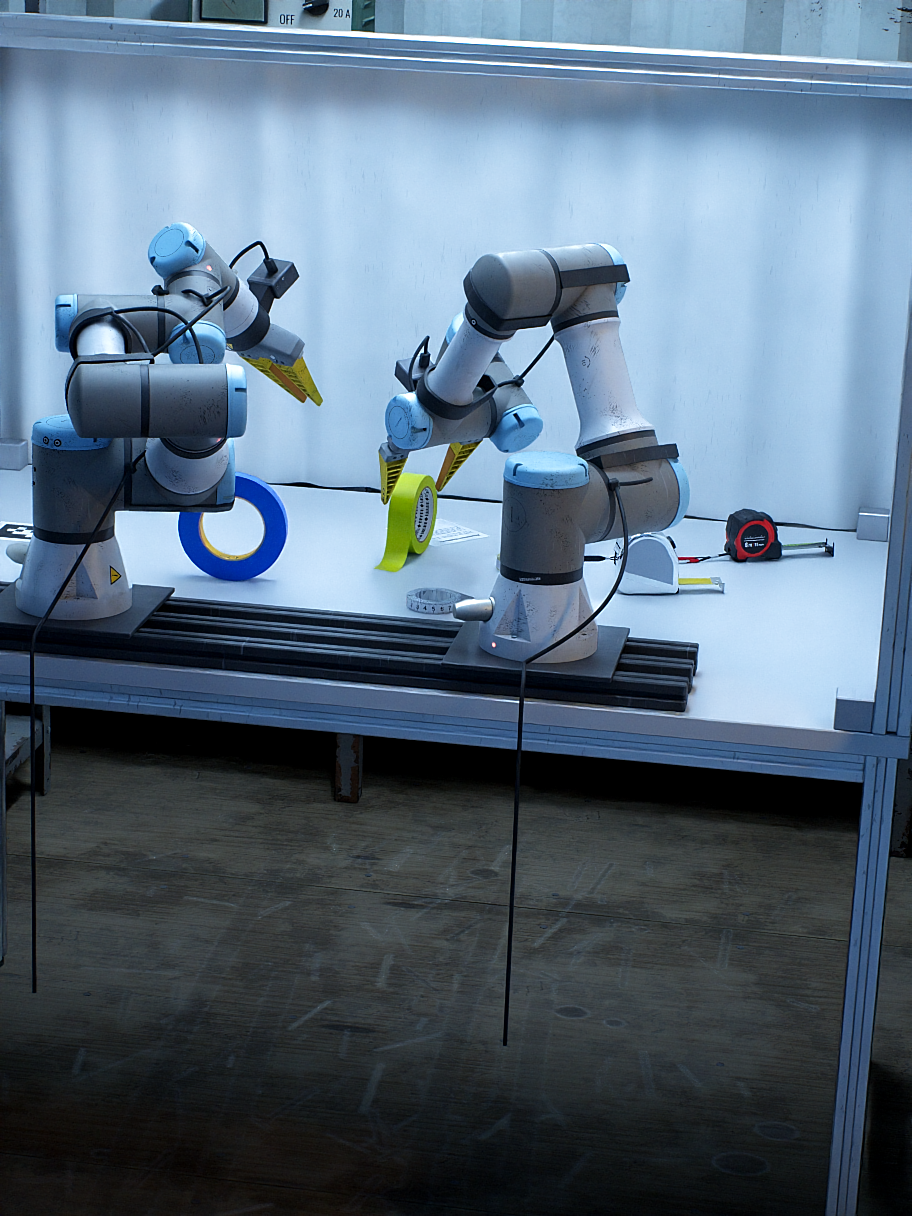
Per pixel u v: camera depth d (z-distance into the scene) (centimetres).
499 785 472.1
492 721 288.7
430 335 361.5
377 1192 335.3
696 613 319.4
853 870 441.2
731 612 320.3
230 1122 351.1
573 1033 379.9
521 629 288.3
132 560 331.5
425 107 352.6
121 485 292.9
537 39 477.6
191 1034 375.0
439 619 313.2
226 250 363.1
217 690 292.1
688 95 346.7
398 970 397.6
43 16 354.8
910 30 465.8
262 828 448.8
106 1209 328.8
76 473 292.7
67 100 360.3
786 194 348.1
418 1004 386.9
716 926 417.5
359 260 360.1
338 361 364.0
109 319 287.4
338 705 290.2
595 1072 368.7
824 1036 382.1
